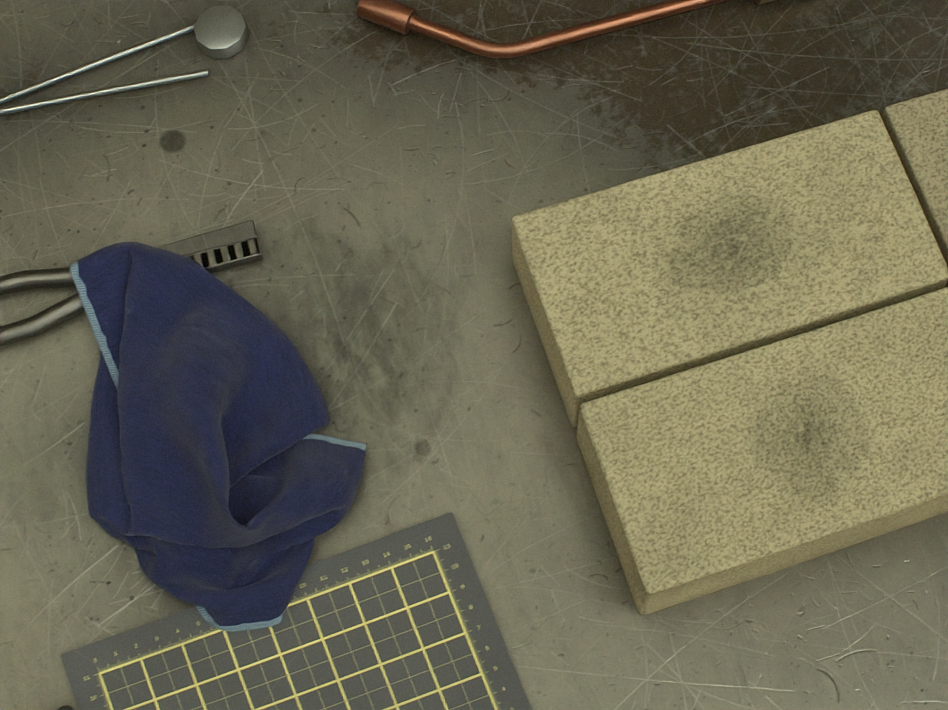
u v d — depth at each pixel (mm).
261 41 1145
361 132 1120
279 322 1079
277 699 999
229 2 1155
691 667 1002
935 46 1132
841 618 1009
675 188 1032
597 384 993
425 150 1115
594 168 1108
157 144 1122
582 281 1014
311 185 1109
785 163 1036
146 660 1008
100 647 1011
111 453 1041
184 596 1006
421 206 1102
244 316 1065
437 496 1040
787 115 1117
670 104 1121
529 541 1030
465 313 1078
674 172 1035
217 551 1030
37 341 1079
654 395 990
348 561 1025
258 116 1126
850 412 984
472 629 1010
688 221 1025
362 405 1060
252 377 1056
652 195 1031
